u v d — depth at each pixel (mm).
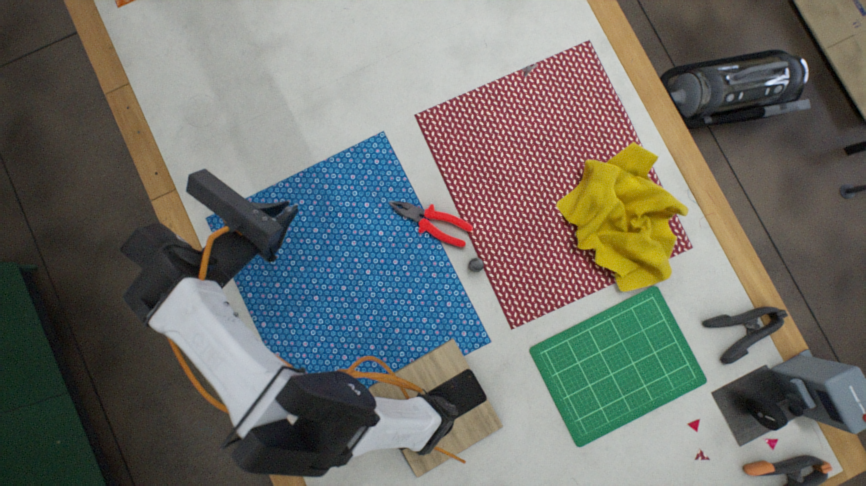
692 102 1524
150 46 823
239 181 800
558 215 793
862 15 1727
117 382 1647
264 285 782
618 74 817
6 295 1485
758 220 1699
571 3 830
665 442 758
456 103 812
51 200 1710
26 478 1281
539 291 780
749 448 757
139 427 1633
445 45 823
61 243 1695
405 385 622
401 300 779
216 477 1616
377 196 796
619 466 754
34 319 1545
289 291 781
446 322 776
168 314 401
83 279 1682
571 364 767
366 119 810
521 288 781
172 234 514
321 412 361
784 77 1483
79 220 1703
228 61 820
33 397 1412
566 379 765
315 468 391
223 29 826
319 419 363
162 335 1663
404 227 791
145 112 812
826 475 731
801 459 740
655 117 810
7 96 1748
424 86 816
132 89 817
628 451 757
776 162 1720
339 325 775
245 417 345
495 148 804
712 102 1499
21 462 1288
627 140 805
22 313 1511
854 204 1705
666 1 1780
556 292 780
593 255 786
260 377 357
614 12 828
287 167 802
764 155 1722
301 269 784
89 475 1472
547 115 809
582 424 758
